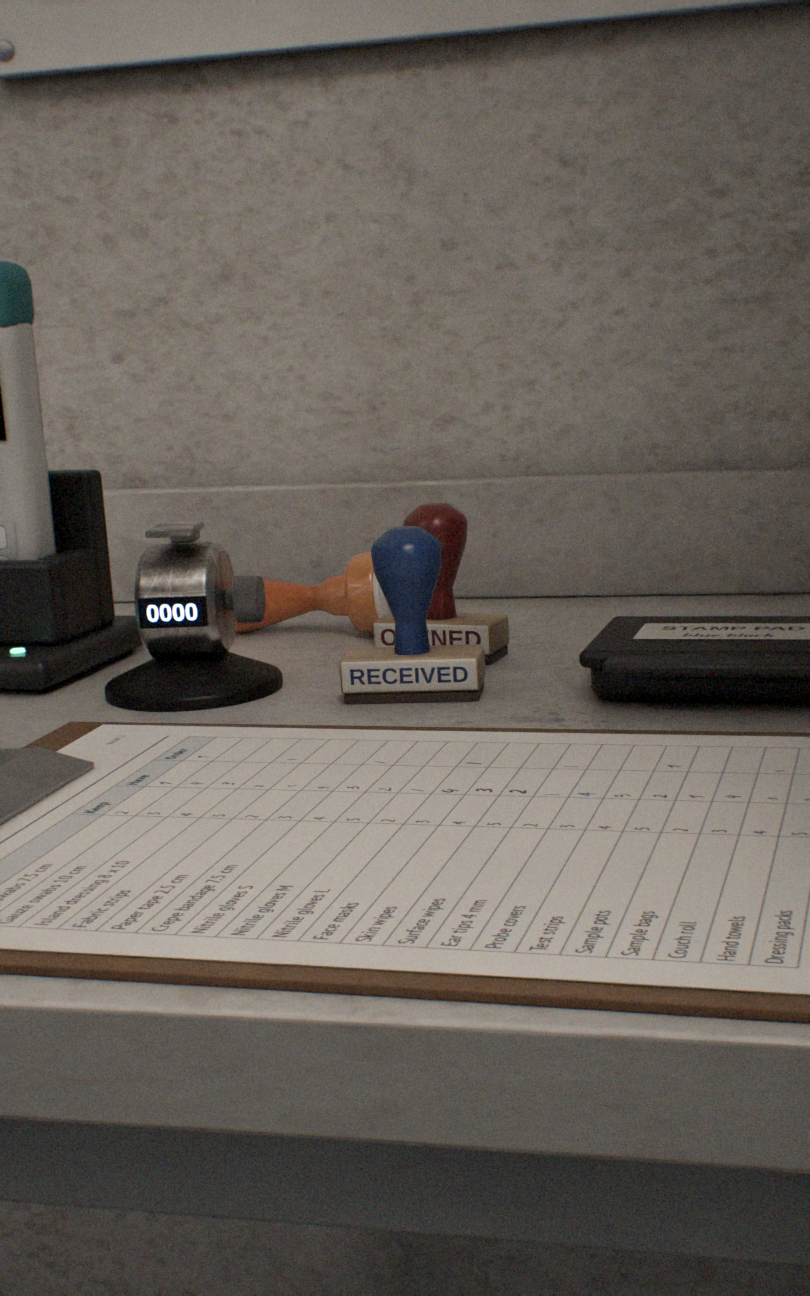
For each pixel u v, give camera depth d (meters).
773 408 0.828
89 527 0.750
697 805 0.496
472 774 0.541
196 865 0.469
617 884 0.435
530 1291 0.970
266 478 0.899
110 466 0.918
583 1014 0.367
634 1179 0.391
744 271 0.817
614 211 0.826
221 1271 1.017
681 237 0.821
